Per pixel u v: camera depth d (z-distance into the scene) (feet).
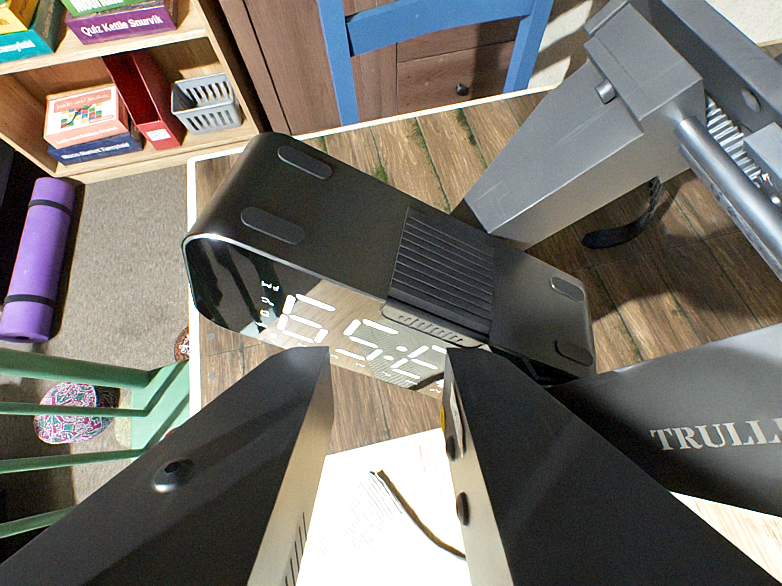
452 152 1.128
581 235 0.992
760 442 0.212
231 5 2.768
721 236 0.972
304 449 0.219
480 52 3.600
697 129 0.276
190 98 4.298
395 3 1.748
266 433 0.206
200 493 0.169
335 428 0.822
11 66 3.076
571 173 0.327
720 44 0.260
